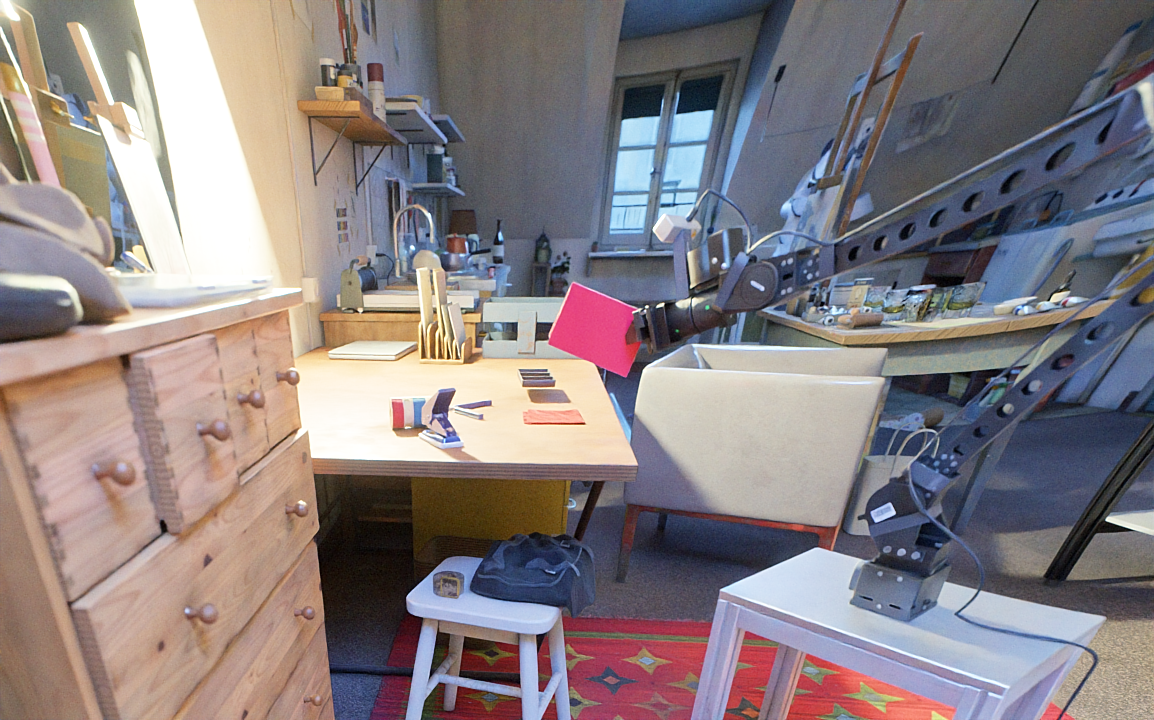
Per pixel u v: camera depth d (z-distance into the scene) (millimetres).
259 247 2117
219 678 952
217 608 833
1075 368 921
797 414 2207
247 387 1003
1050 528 3136
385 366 2276
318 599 1396
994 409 971
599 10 5103
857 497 3082
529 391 1896
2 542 597
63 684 669
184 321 791
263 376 1072
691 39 5853
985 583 2681
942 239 5896
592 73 5369
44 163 1070
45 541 610
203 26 1789
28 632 642
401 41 4058
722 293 1111
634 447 2461
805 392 2174
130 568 719
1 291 523
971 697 972
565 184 6058
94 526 668
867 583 1117
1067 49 5543
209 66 1806
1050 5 5360
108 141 1155
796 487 2303
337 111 2414
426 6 4819
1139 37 5559
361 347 2483
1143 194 4853
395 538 3162
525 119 5639
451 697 1945
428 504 2431
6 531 592
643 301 6592
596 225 6437
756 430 2274
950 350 2780
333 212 2852
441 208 5912
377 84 3026
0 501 578
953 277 5894
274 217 2226
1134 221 4501
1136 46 5550
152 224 1277
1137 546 2910
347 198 3048
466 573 1633
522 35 5217
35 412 584
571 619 2459
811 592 1191
